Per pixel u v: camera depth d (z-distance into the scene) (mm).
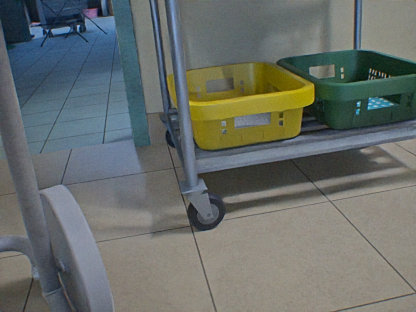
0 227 930
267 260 738
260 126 871
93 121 1606
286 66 1058
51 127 1589
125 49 1189
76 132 1503
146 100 1262
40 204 499
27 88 2310
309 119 1032
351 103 883
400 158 1059
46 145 1406
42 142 1439
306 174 1028
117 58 2948
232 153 885
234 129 863
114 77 2341
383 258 710
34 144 1428
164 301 667
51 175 1171
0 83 402
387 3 1277
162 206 951
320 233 796
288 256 742
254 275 705
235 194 970
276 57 1281
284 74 994
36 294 710
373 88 855
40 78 2547
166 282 709
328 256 731
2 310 679
